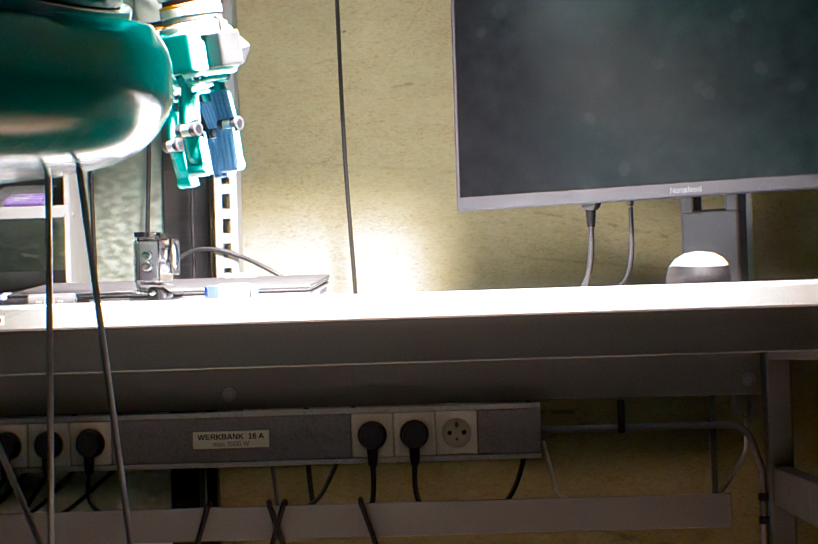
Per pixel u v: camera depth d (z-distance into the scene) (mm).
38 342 2479
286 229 3340
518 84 2968
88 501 3140
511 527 2999
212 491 3283
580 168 2927
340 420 3144
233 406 3188
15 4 2033
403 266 3332
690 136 2860
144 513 3018
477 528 3000
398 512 3005
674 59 2870
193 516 3015
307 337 2468
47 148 2010
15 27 1928
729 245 2914
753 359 3163
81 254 3164
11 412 3200
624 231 3321
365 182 3337
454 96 3010
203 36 2426
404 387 3180
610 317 2456
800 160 2795
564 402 3318
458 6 3008
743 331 2450
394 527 3005
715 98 2845
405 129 3337
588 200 2922
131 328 2476
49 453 2288
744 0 2830
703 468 3307
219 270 3222
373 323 2465
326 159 3341
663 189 2876
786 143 2803
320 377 3185
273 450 3147
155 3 2535
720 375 3164
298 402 3185
